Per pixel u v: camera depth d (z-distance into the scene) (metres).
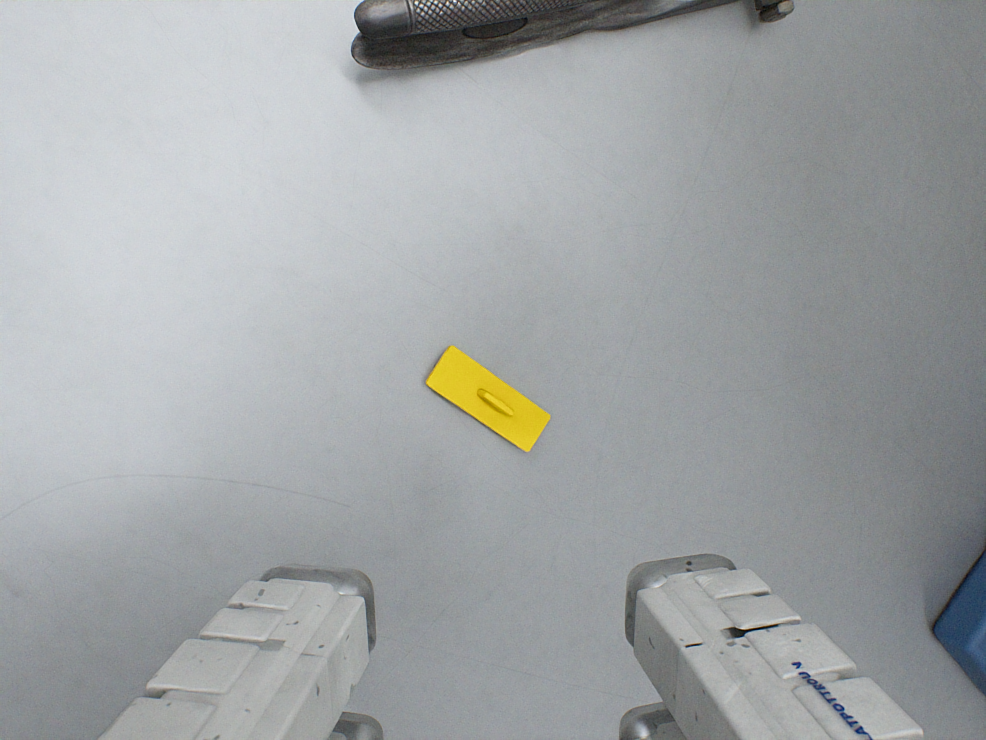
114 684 0.200
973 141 0.305
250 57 0.193
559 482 0.247
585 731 0.265
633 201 0.244
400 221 0.214
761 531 0.287
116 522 0.195
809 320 0.282
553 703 0.258
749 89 0.257
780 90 0.262
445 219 0.219
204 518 0.203
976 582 0.334
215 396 0.200
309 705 0.091
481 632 0.243
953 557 0.336
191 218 0.192
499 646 0.246
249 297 0.200
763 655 0.094
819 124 0.271
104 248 0.185
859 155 0.281
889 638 0.325
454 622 0.238
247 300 0.200
